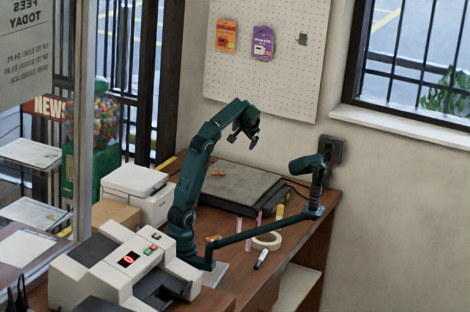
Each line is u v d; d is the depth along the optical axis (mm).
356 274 3401
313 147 3295
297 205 3139
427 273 3258
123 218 2712
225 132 3449
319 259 3429
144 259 2104
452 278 3217
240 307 2468
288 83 3220
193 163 2452
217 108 3428
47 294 2174
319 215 2326
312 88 3183
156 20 3306
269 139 3370
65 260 2077
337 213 3346
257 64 3251
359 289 3418
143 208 2808
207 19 3311
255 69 3262
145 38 3267
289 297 3239
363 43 3255
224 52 3296
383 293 3375
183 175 2473
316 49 3122
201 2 3297
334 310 3506
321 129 3254
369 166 3216
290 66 3192
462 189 3079
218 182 3123
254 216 2984
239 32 3238
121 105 3435
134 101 3393
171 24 3197
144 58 3300
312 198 2328
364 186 3254
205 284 2541
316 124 3256
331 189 3299
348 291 3445
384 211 3251
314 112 3213
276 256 2769
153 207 2793
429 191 3141
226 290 2548
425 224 3193
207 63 3347
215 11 3253
